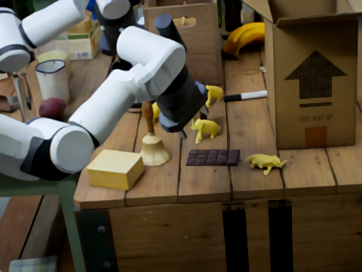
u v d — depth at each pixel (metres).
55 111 1.962
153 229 1.525
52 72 2.008
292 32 1.467
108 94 1.201
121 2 1.492
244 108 1.820
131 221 1.517
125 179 1.505
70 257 2.375
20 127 1.091
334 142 1.591
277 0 1.708
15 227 2.569
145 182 1.540
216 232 1.524
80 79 2.268
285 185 1.473
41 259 2.371
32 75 2.341
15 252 2.431
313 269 1.564
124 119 1.832
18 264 2.347
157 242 1.542
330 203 1.477
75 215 1.513
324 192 1.465
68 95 2.094
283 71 1.511
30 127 1.114
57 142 1.101
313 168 1.523
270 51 1.564
